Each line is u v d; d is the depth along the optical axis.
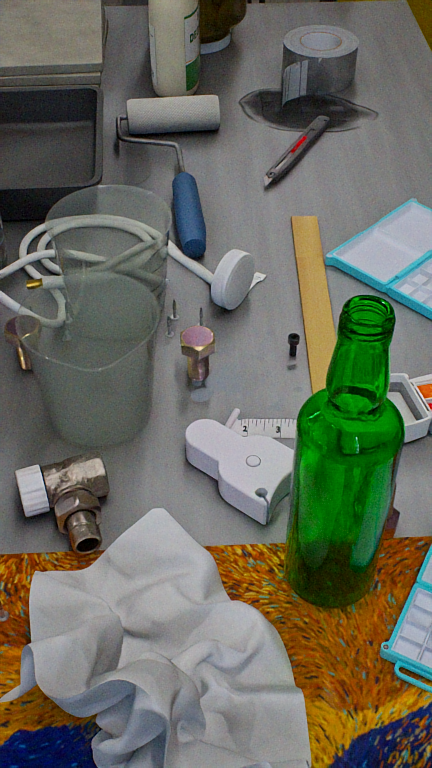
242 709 0.506
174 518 0.633
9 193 0.862
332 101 1.072
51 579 0.538
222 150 0.993
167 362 0.748
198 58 1.067
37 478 0.616
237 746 0.508
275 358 0.751
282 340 0.767
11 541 0.619
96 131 0.933
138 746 0.472
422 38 1.197
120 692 0.461
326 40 1.108
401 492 0.649
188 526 0.628
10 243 0.868
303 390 0.724
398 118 1.043
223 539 0.620
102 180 0.949
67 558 0.608
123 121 1.039
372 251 0.853
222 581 0.595
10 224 0.891
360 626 0.571
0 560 0.607
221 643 0.526
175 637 0.553
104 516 0.634
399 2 1.282
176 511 0.637
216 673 0.528
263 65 1.141
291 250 0.860
